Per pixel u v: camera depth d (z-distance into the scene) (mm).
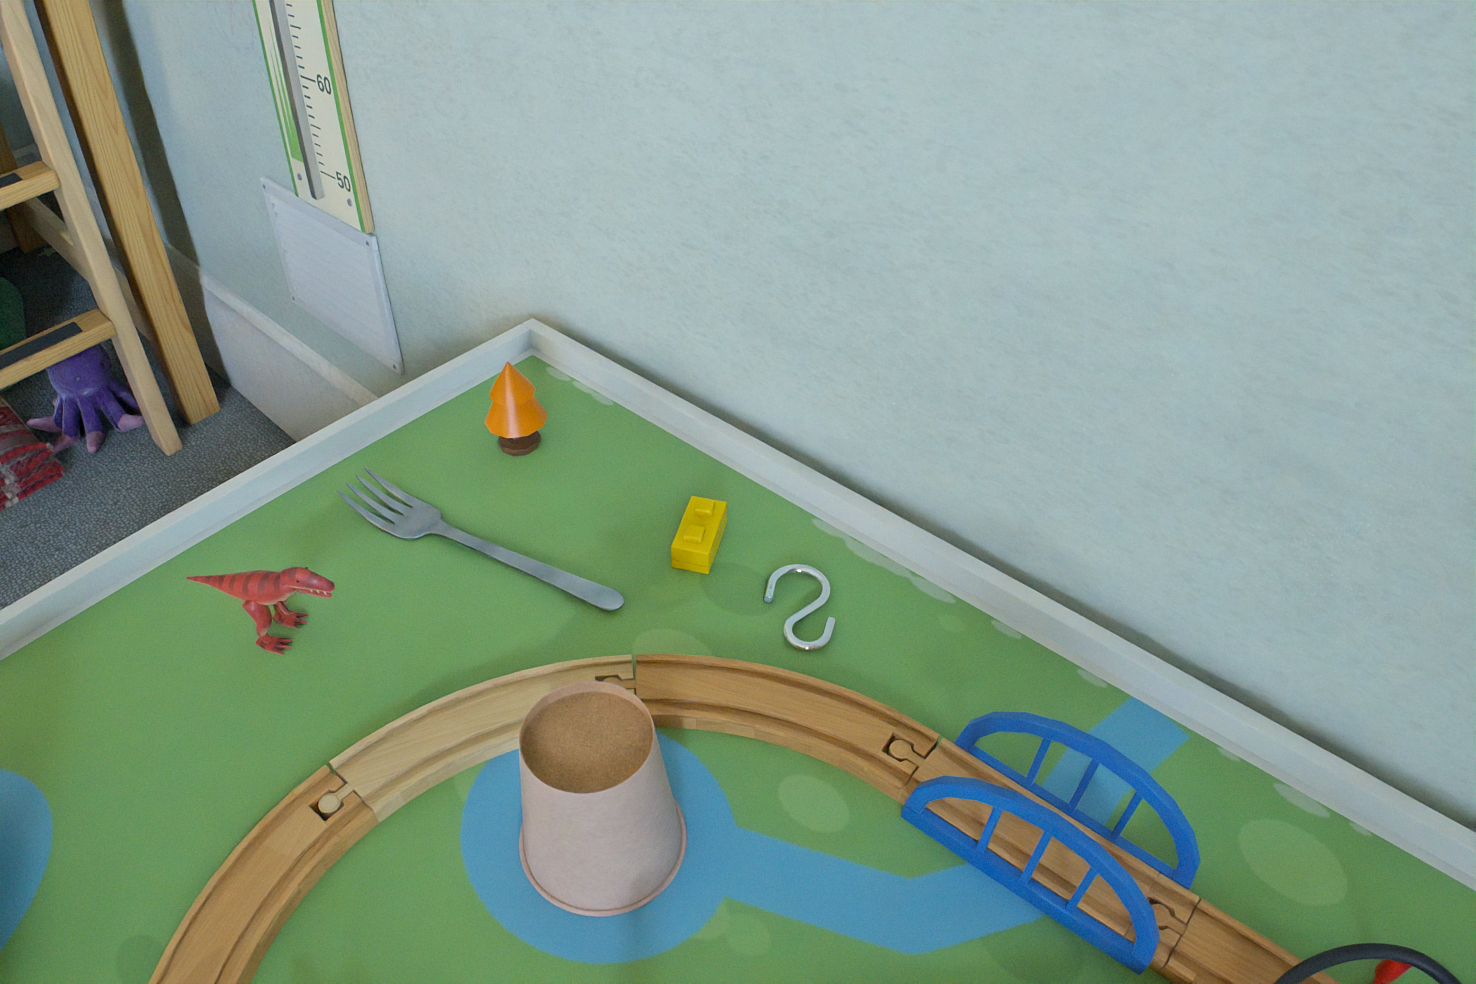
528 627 547
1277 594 469
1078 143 428
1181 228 415
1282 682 491
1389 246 357
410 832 445
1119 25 388
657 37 566
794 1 490
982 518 584
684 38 553
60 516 1242
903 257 529
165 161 1282
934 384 559
